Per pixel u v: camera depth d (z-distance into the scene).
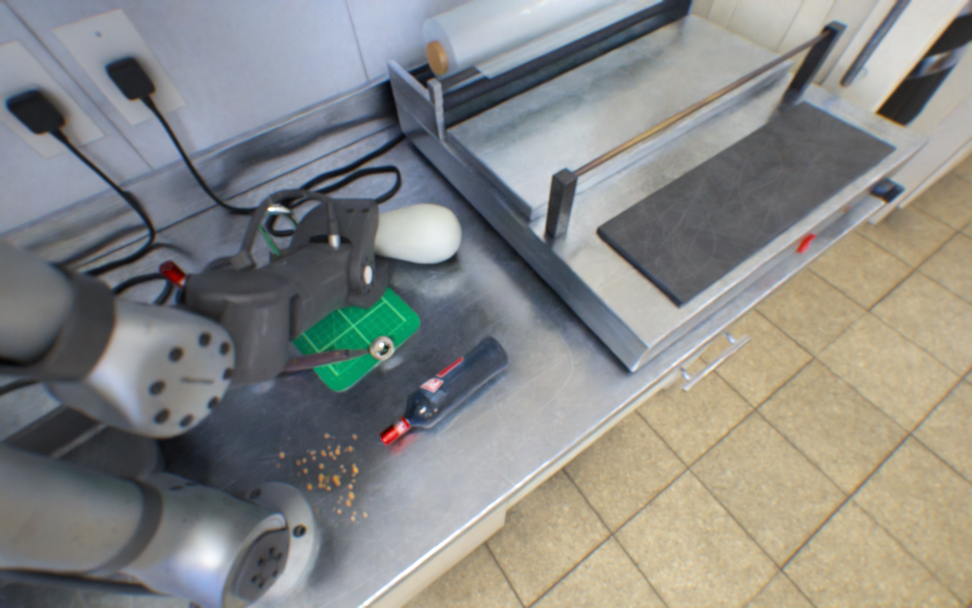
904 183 1.533
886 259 1.591
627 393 0.465
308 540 0.395
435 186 0.651
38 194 0.530
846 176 0.505
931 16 0.571
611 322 0.446
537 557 1.149
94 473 0.226
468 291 0.546
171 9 0.481
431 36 0.573
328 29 0.587
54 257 0.577
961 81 1.189
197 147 0.597
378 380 0.488
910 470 1.212
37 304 0.171
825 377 1.367
